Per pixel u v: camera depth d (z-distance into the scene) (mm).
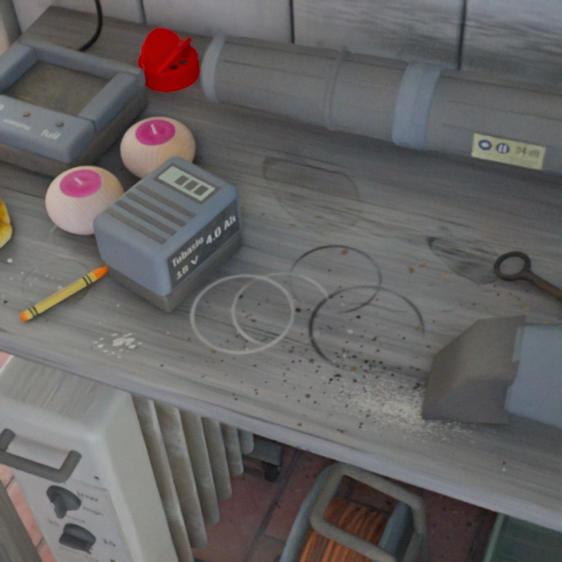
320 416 794
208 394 813
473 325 766
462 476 752
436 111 889
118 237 831
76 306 882
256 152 1004
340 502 1394
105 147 1004
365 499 1638
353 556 1318
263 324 858
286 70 927
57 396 1039
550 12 954
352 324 853
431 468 758
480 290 871
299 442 797
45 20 1176
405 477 773
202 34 1143
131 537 1179
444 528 1596
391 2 1014
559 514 729
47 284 901
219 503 1646
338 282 885
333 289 880
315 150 1002
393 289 877
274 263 904
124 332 860
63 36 1153
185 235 829
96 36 1126
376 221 932
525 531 1572
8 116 981
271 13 1083
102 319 871
